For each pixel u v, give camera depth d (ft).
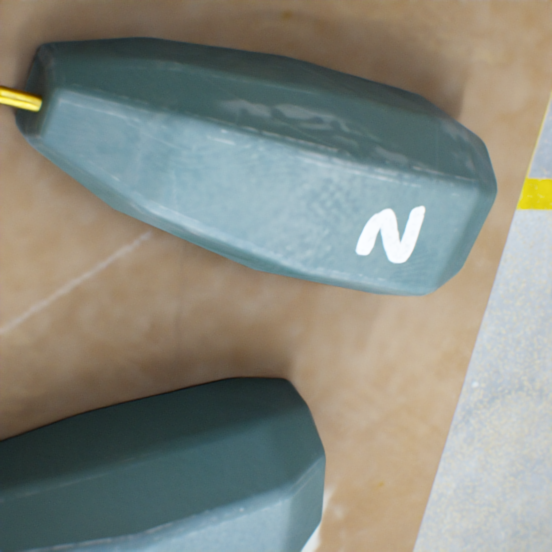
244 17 1.041
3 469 1.099
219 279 1.157
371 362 1.285
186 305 1.155
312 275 0.998
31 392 1.131
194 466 1.105
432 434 1.373
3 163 1.014
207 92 0.944
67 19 0.979
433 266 1.053
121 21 0.998
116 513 1.064
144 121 0.919
